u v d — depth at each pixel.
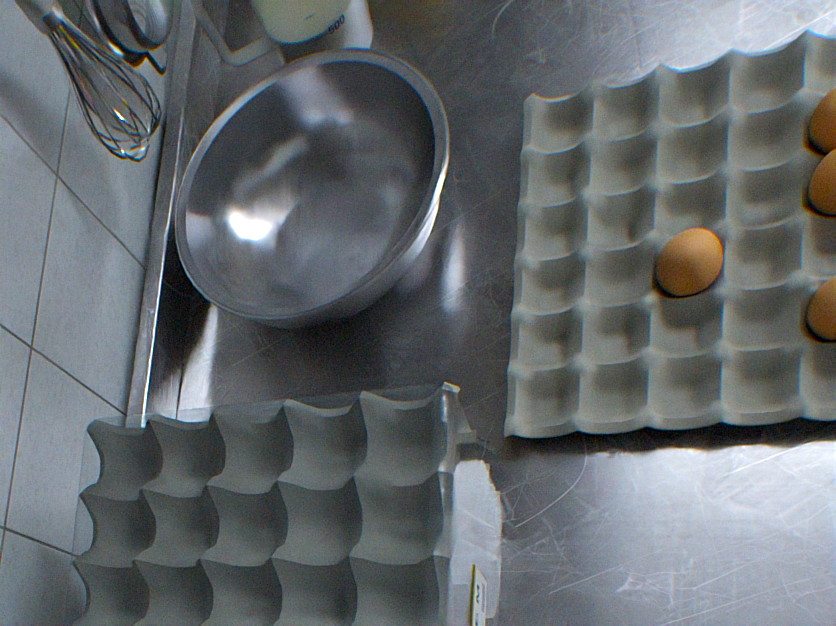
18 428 0.652
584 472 0.639
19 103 0.631
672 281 0.596
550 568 0.639
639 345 0.620
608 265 0.641
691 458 0.608
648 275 0.622
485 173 0.711
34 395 0.666
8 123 0.622
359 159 0.754
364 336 0.737
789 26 0.624
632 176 0.653
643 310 0.617
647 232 0.627
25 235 0.645
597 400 0.638
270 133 0.762
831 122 0.560
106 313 0.751
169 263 0.781
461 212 0.715
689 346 0.617
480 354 0.689
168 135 0.793
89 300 0.726
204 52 0.820
